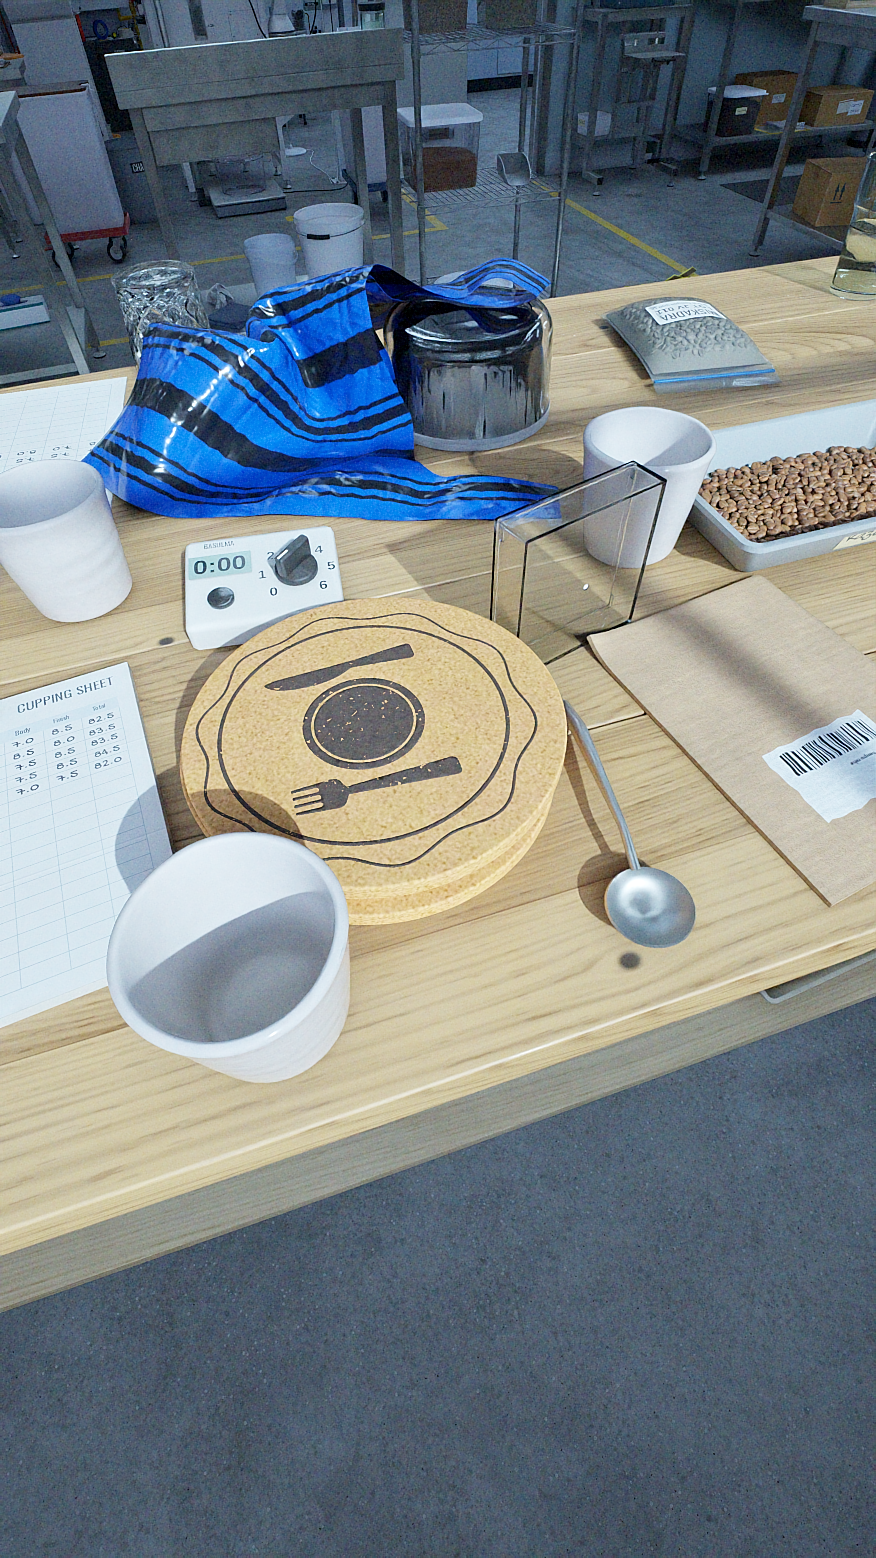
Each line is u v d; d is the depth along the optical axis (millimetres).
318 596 443
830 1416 877
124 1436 889
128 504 561
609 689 415
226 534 529
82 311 2834
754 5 4295
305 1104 279
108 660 447
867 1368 904
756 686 408
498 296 583
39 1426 897
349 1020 299
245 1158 279
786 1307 947
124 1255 773
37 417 661
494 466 576
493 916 327
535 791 321
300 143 5575
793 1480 842
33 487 454
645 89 4384
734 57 4475
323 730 349
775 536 499
